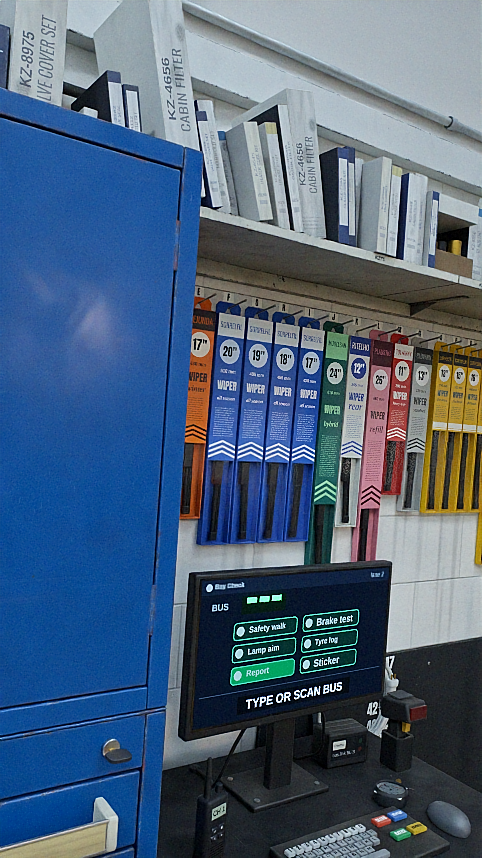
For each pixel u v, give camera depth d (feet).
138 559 2.750
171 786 4.978
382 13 6.440
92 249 2.595
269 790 4.937
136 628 2.757
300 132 4.976
